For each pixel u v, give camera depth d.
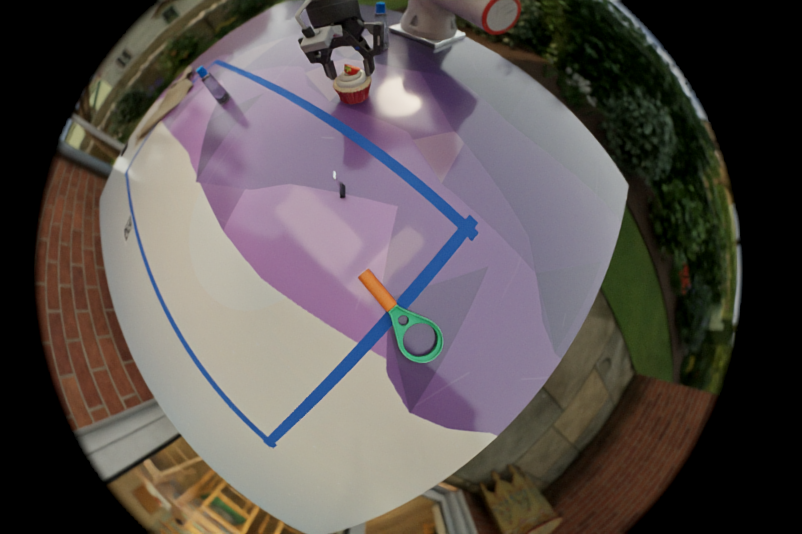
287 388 0.294
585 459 0.976
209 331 0.298
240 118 0.328
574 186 0.319
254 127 0.325
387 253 0.308
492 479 1.030
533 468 1.093
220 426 0.284
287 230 0.310
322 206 0.313
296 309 0.302
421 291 0.305
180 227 0.311
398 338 0.289
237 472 0.274
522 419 1.137
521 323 0.302
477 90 0.332
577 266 0.308
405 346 0.300
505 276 0.307
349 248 0.309
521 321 0.302
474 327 0.302
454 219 0.312
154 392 0.283
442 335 0.289
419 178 0.316
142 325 0.296
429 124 0.324
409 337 0.301
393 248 0.309
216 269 0.306
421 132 0.322
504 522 0.601
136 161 0.329
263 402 0.291
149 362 0.289
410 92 0.330
